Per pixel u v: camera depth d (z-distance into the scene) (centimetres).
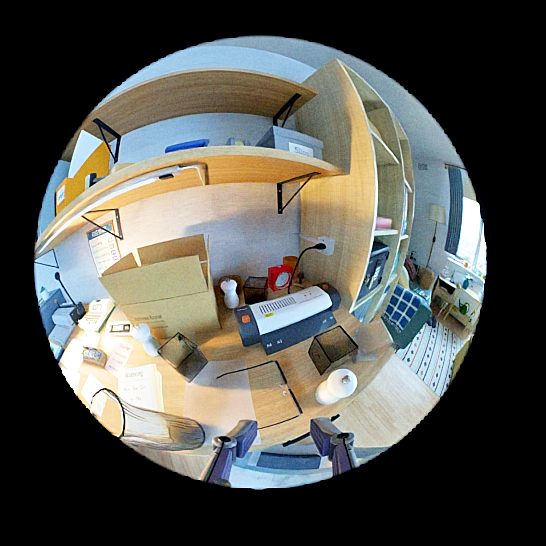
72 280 23.6
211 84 13.8
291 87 17.3
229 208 51.4
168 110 19.5
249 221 56.4
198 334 34.3
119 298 20.6
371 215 28.1
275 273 51.0
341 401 13.9
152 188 28.2
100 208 20.1
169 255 42.5
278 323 32.1
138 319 25.3
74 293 25.3
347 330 31.8
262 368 25.1
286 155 23.3
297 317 33.5
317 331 33.1
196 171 26.0
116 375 12.5
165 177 19.0
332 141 30.2
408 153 31.8
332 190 39.5
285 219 61.8
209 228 51.6
